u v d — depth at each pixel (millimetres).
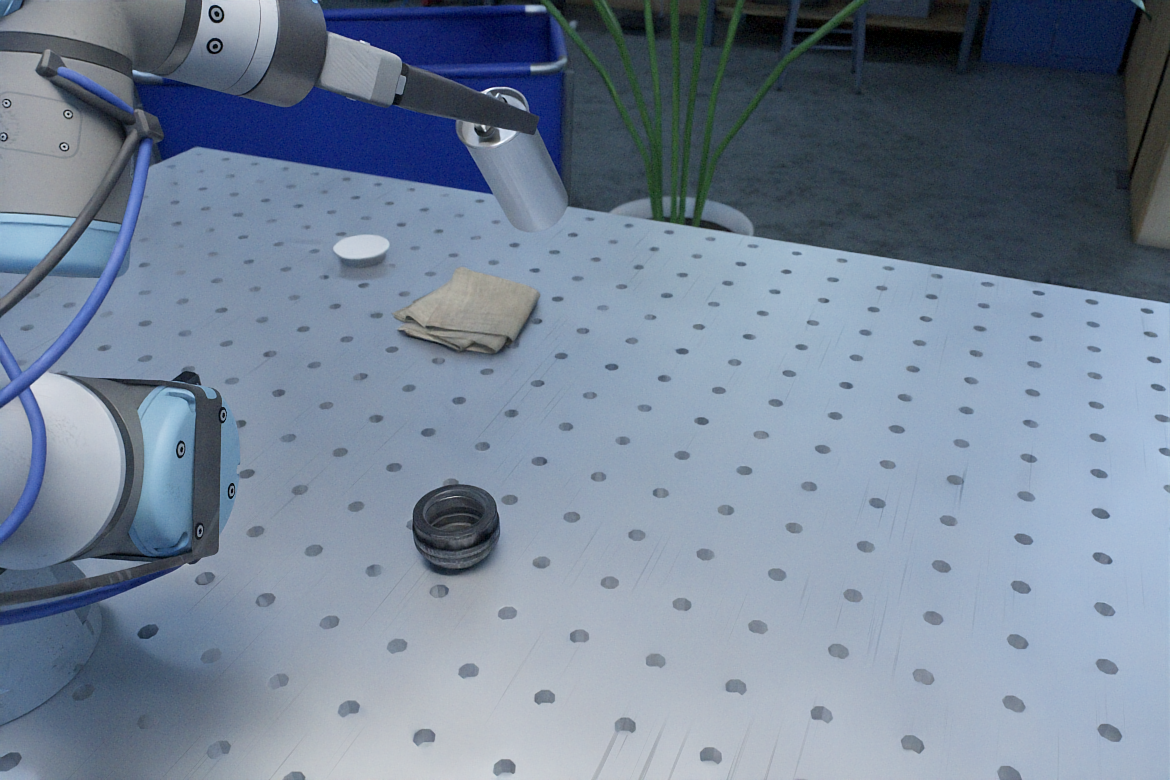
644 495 711
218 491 498
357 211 1174
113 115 408
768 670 572
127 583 424
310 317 945
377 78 505
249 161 1326
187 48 448
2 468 368
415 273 1027
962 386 835
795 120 4052
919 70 4724
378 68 503
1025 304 963
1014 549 660
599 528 680
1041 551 658
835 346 894
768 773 513
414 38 2446
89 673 572
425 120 1998
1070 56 4679
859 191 3364
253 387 838
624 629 599
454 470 737
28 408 392
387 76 508
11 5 387
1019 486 718
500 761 522
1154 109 3232
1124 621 604
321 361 874
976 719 542
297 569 646
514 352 887
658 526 681
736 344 898
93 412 426
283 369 863
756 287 997
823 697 555
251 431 781
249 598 623
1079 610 612
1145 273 2808
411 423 790
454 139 2024
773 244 1087
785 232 3066
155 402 464
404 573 642
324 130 1991
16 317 947
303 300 976
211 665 576
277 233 1118
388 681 566
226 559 654
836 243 2994
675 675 569
